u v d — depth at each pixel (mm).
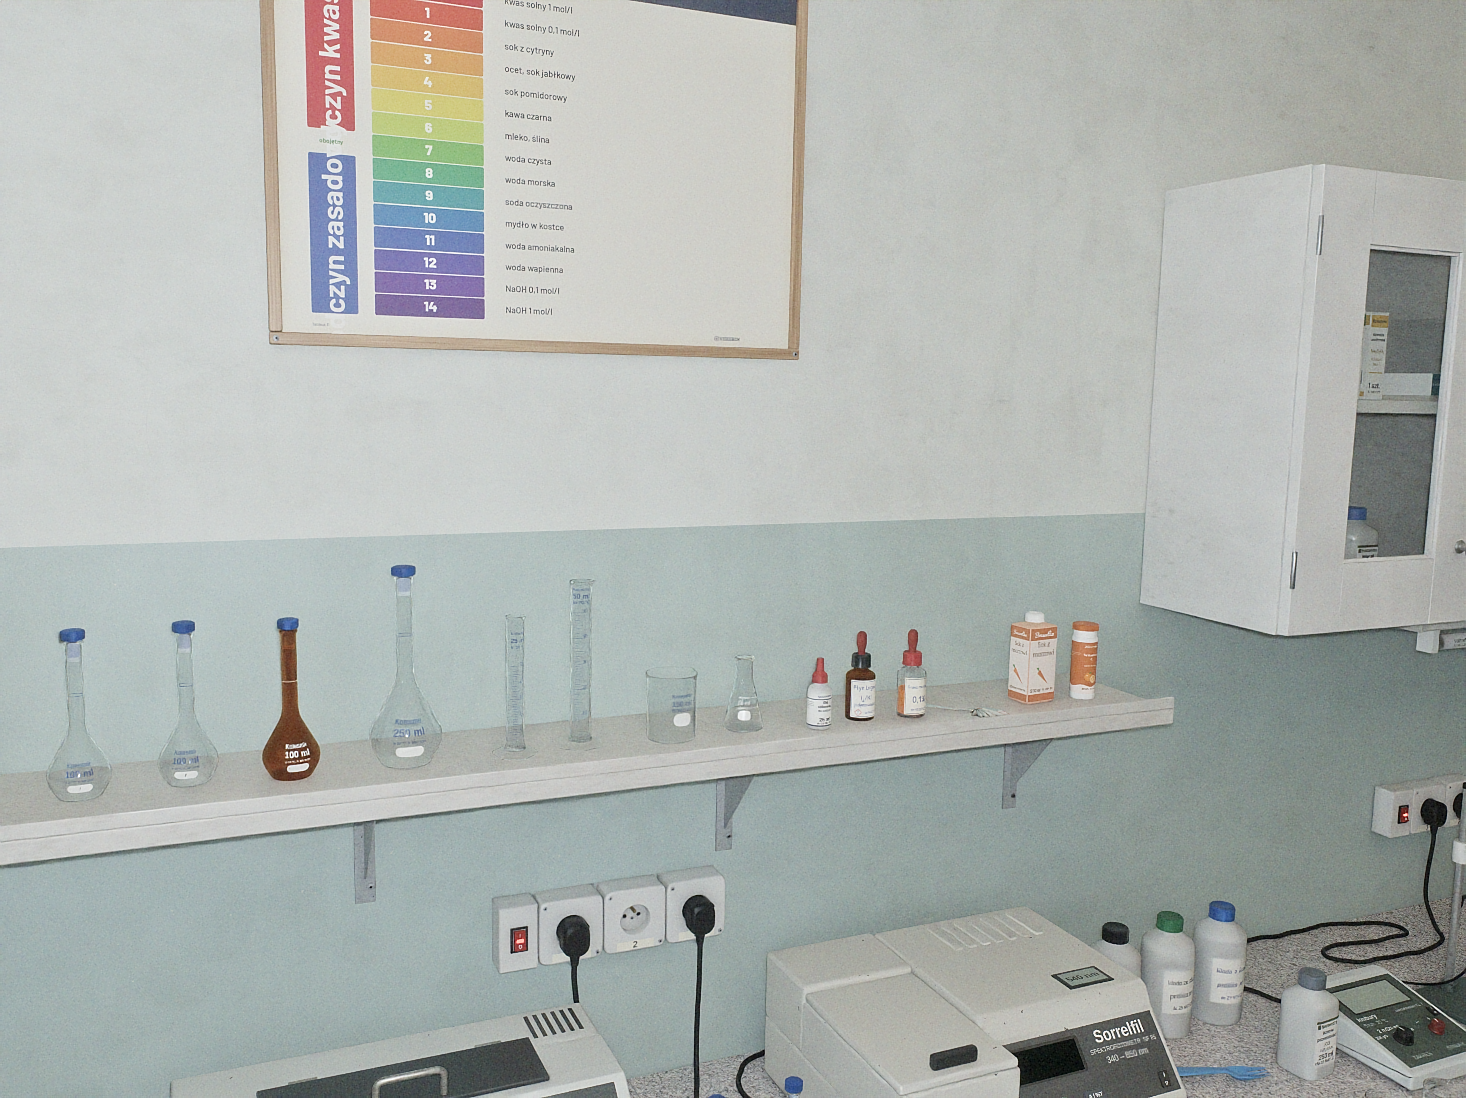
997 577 1802
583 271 1489
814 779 1719
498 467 1483
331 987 1480
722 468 1603
